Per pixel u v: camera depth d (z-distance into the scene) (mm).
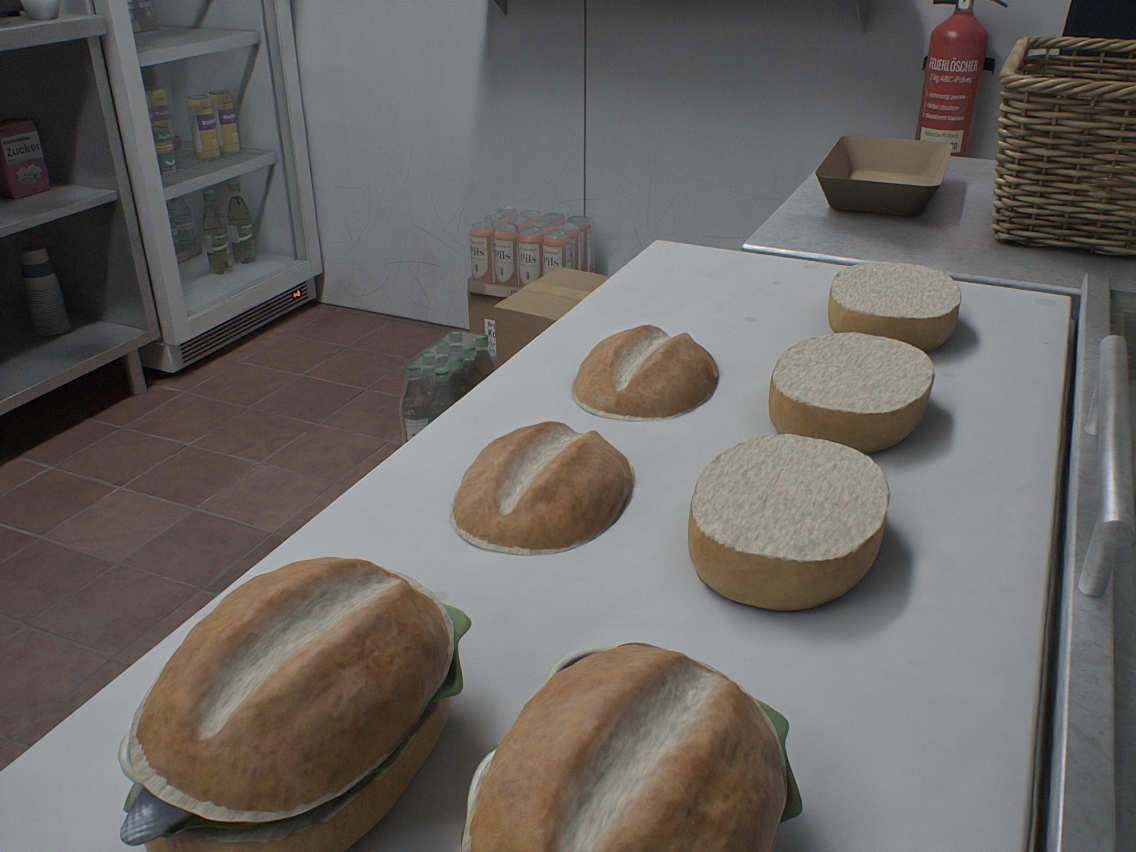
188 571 1941
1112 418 425
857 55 2213
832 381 535
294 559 440
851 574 405
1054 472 503
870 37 2186
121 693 368
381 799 307
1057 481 498
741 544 404
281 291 2920
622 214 2607
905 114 2223
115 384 2661
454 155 2741
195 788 277
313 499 2167
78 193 2358
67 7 2271
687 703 285
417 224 2887
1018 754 341
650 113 2463
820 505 430
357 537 455
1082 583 391
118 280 2509
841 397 518
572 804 250
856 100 2253
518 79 2570
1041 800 351
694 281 741
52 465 2296
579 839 247
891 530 458
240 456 2328
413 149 2787
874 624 401
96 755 342
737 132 2394
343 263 3060
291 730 281
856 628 399
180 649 304
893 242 819
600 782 256
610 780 257
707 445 528
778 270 762
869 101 2242
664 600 415
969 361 618
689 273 756
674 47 2371
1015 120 762
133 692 369
